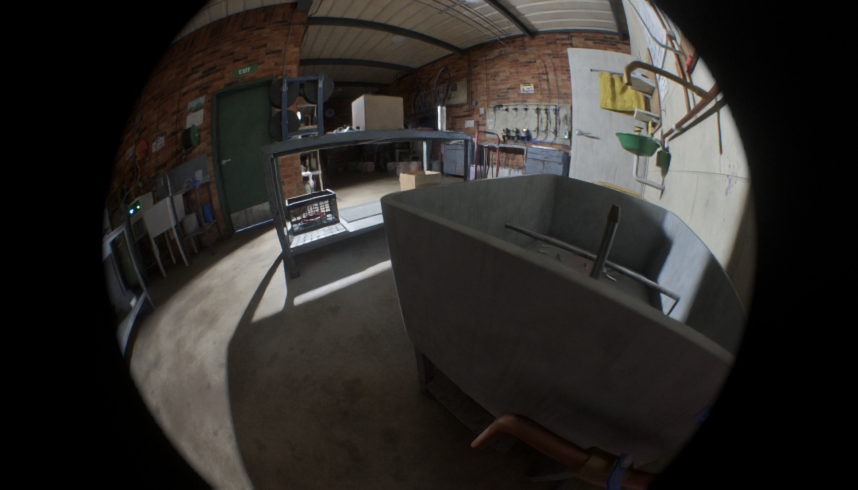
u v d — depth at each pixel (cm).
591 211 64.1
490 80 350.4
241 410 33.1
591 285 9.7
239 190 187.6
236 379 44.2
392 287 110.6
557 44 200.7
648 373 5.8
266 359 59.0
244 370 49.9
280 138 104.0
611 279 50.7
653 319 6.0
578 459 6.5
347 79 508.9
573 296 10.6
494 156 424.9
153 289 60.0
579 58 102.5
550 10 128.0
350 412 47.7
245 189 193.7
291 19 107.0
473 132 443.9
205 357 44.6
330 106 684.3
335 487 21.3
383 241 163.9
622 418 6.9
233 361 51.3
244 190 193.0
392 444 39.1
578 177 161.4
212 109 105.4
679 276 21.8
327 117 697.5
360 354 70.5
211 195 149.7
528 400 16.5
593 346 9.8
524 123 335.7
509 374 17.9
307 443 33.1
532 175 60.5
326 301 97.9
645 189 103.4
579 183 65.2
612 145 121.7
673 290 23.1
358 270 125.7
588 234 67.3
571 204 70.5
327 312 90.6
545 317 12.8
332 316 88.4
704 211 15.7
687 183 26.4
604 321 8.9
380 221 151.5
